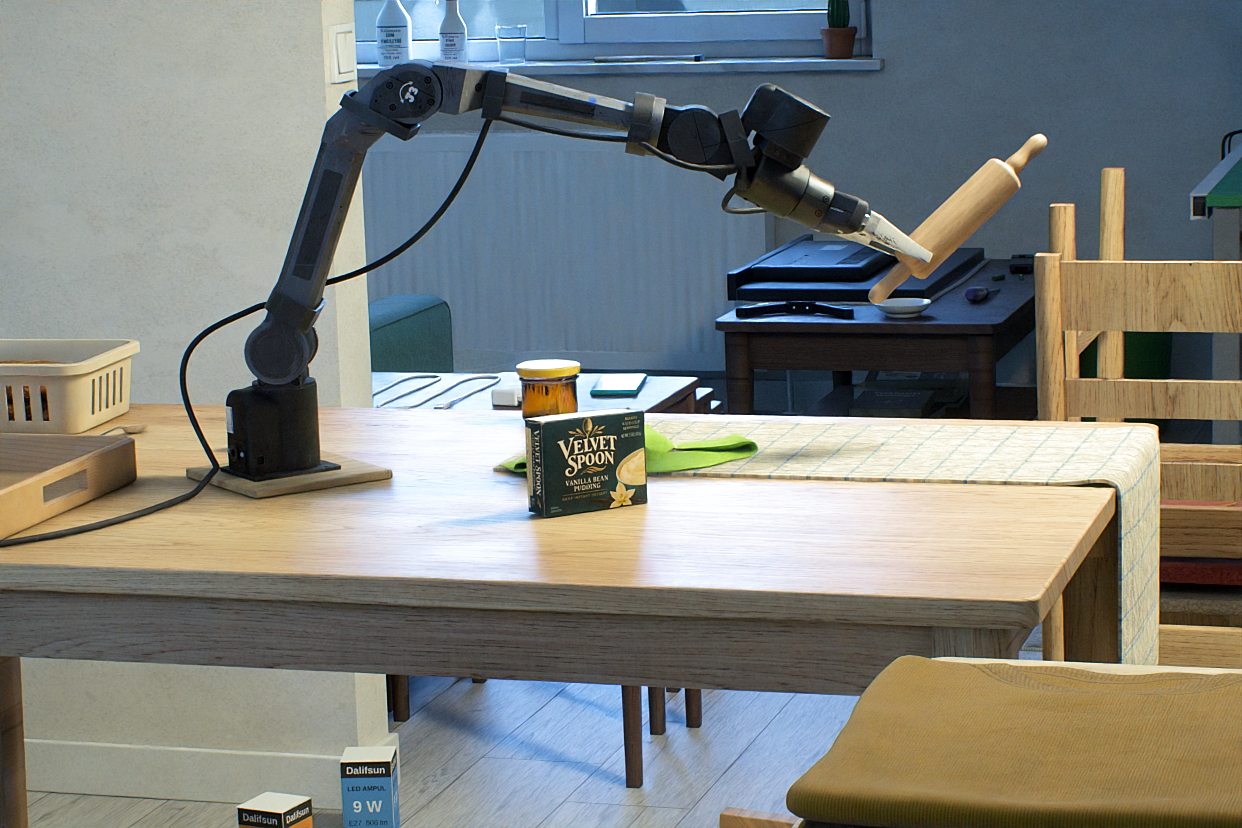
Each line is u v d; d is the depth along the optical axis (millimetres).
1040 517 2697
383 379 4796
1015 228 7387
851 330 6217
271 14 4239
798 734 4731
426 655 2608
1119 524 2822
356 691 4392
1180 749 1731
